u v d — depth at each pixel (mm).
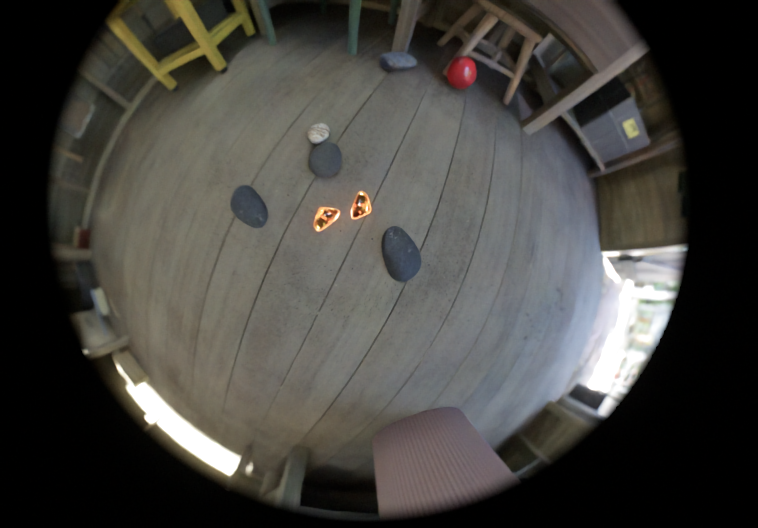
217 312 228
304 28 444
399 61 357
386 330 259
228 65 375
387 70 397
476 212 324
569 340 254
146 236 228
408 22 293
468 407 206
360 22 476
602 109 207
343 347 245
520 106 447
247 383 191
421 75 405
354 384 224
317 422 181
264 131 323
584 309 288
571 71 305
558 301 292
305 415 184
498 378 231
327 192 305
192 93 340
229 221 275
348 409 202
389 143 339
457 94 403
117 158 246
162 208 255
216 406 139
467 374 237
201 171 289
